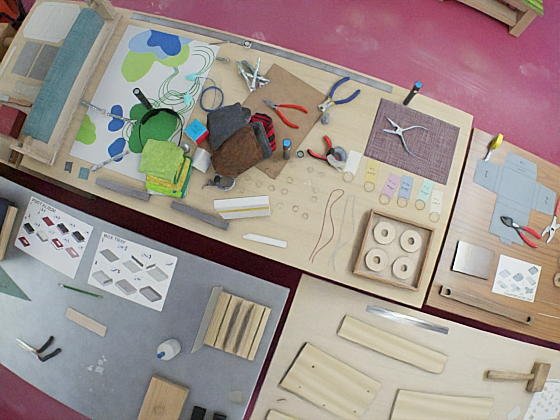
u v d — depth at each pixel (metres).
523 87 2.414
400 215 1.462
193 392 1.361
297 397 1.472
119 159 1.493
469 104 2.397
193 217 1.466
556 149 2.362
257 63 1.496
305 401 1.470
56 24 1.575
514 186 1.562
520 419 1.437
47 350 1.377
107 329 1.389
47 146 1.489
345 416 1.443
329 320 1.507
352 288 2.269
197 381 1.366
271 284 1.407
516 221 1.544
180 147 1.498
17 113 1.455
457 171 1.481
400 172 1.481
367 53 2.438
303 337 1.500
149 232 2.314
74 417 2.174
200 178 1.483
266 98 1.513
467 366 1.477
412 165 1.484
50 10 1.587
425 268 1.439
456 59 2.435
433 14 2.476
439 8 2.483
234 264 2.289
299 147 1.494
